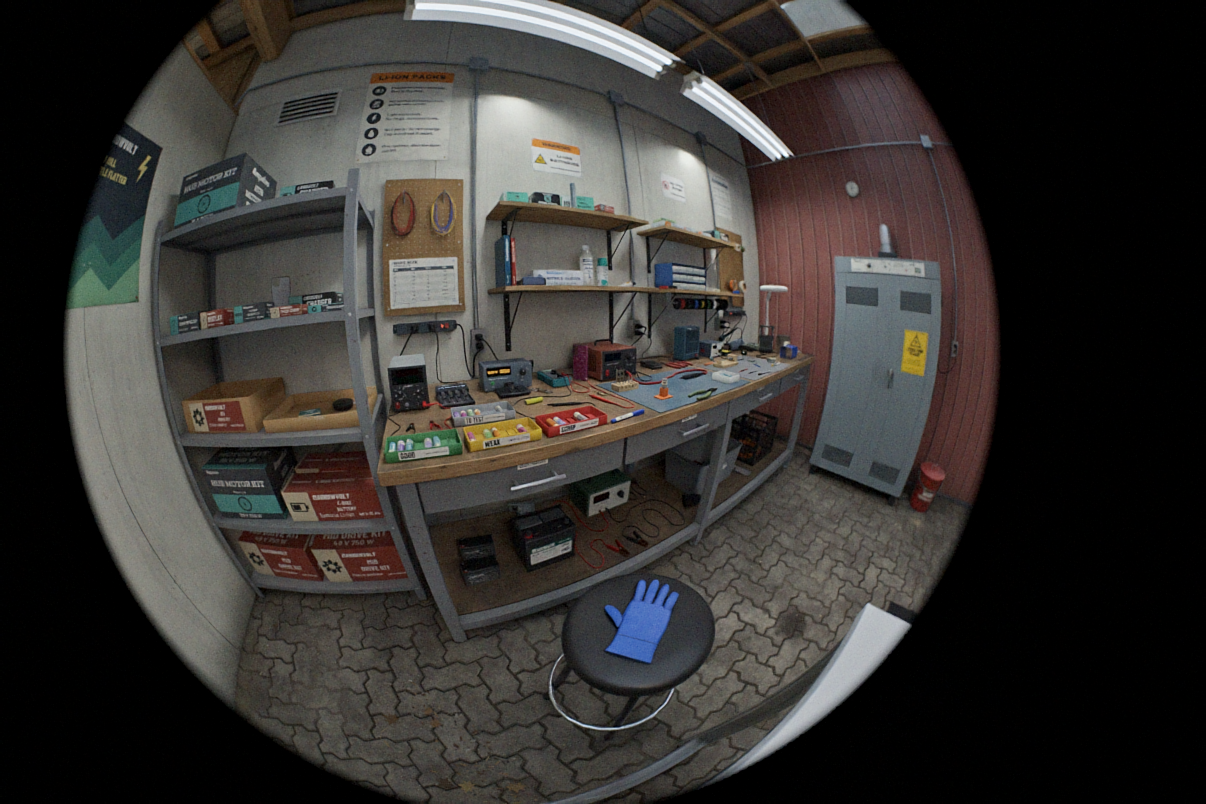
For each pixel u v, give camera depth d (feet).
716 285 6.474
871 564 1.560
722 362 4.608
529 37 3.848
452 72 3.558
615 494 4.619
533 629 2.770
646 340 5.753
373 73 3.046
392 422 2.814
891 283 2.701
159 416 1.422
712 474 3.738
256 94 2.173
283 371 3.414
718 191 6.213
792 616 1.763
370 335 3.872
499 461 2.206
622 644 1.174
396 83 3.261
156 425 1.333
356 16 2.417
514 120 4.141
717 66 4.954
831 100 2.928
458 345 4.406
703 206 6.026
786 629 1.613
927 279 1.740
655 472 5.688
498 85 3.902
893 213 2.657
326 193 2.201
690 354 5.228
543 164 4.453
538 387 4.012
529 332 4.799
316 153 3.071
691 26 3.570
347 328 2.496
